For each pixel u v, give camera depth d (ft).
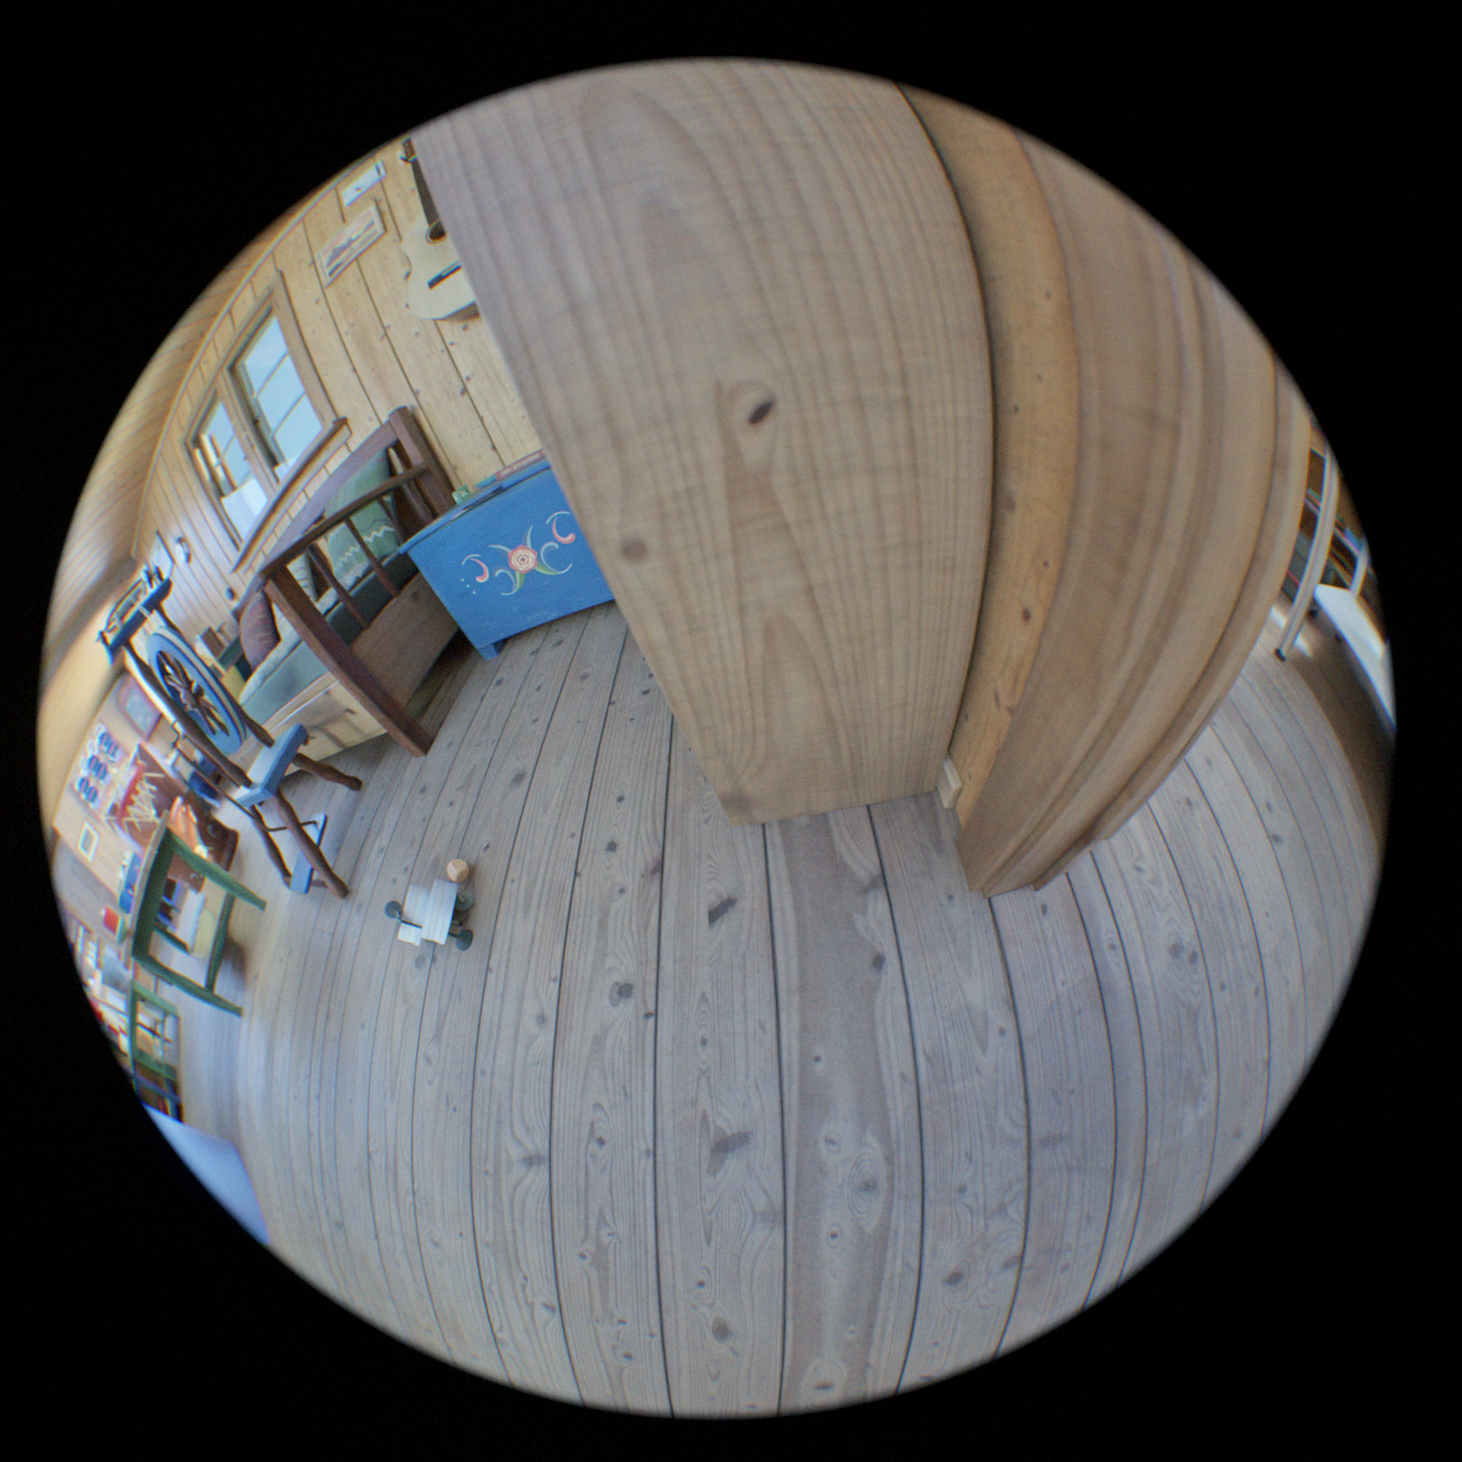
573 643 3.243
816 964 1.291
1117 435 0.265
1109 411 0.254
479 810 2.276
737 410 0.583
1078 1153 0.454
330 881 1.995
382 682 2.532
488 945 1.653
